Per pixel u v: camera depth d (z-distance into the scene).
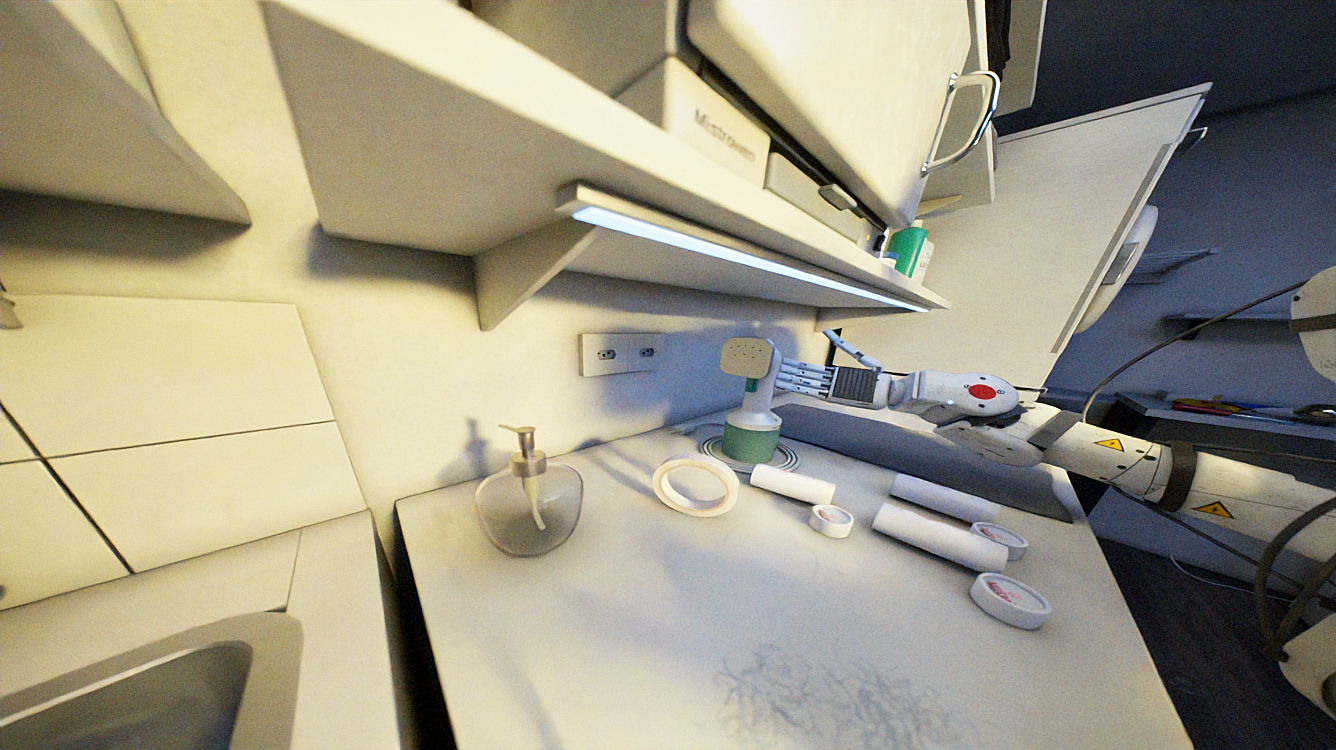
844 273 0.374
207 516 0.284
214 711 0.230
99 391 0.230
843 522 0.351
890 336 1.073
